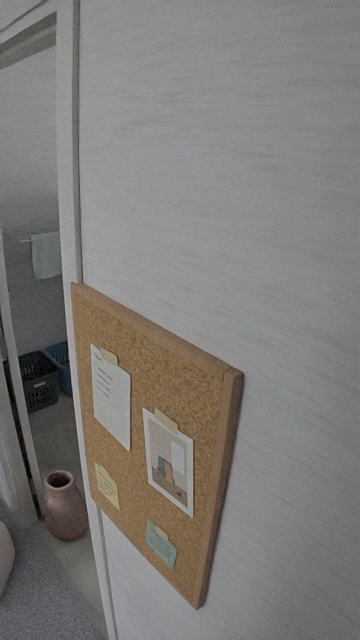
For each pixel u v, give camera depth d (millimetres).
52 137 2647
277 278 347
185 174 398
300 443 373
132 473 641
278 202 325
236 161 345
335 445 342
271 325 366
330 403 336
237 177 350
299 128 290
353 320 301
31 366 3170
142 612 885
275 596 463
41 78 2422
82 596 1678
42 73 2412
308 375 348
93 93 480
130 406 579
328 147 277
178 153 397
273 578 457
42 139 2606
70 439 2692
